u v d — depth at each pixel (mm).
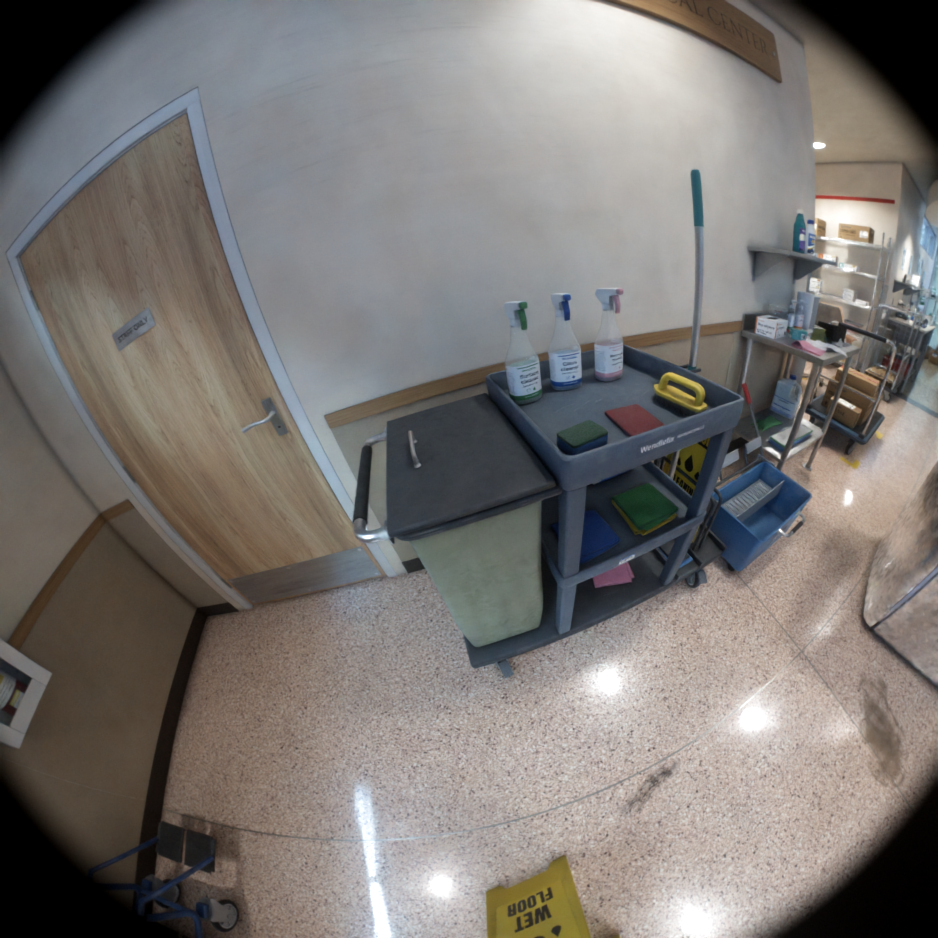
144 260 526
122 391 704
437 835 556
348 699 1010
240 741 817
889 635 441
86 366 594
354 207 660
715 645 865
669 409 662
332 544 1336
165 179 418
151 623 990
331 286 773
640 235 853
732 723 611
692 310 1064
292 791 667
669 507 803
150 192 418
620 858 393
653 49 392
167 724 772
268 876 359
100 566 801
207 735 813
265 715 936
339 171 587
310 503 1186
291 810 601
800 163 627
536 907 268
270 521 1185
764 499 1043
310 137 501
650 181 731
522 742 799
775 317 1037
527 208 757
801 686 575
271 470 1061
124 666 720
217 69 265
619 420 649
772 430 1345
